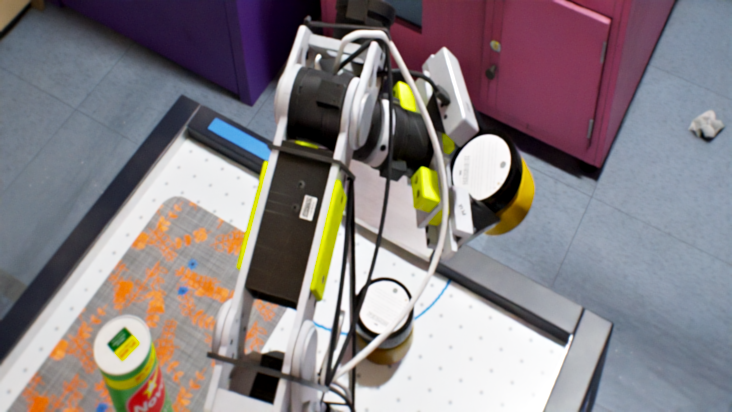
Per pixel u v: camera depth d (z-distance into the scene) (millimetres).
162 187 1490
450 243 961
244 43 2486
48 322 1357
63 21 2835
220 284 1386
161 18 2618
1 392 1296
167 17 2599
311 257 815
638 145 2530
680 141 2535
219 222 1448
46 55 2756
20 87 2686
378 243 899
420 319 1349
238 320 817
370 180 1463
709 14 2806
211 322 1350
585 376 1271
